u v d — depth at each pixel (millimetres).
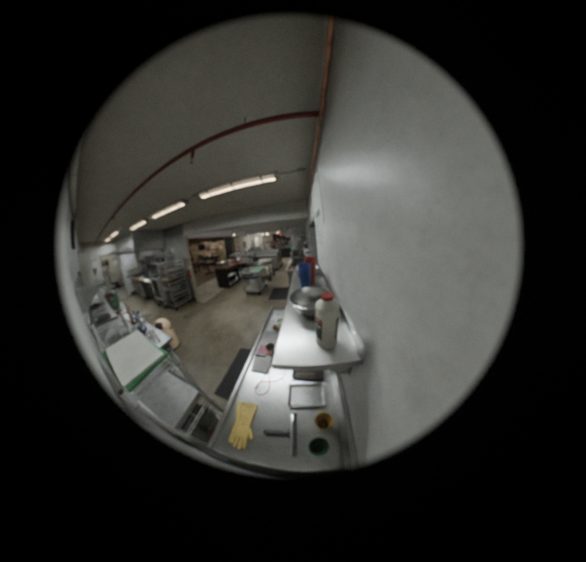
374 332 240
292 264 4286
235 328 2122
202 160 772
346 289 488
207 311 2682
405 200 146
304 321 508
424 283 117
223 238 8979
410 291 144
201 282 4999
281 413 333
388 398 104
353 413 198
